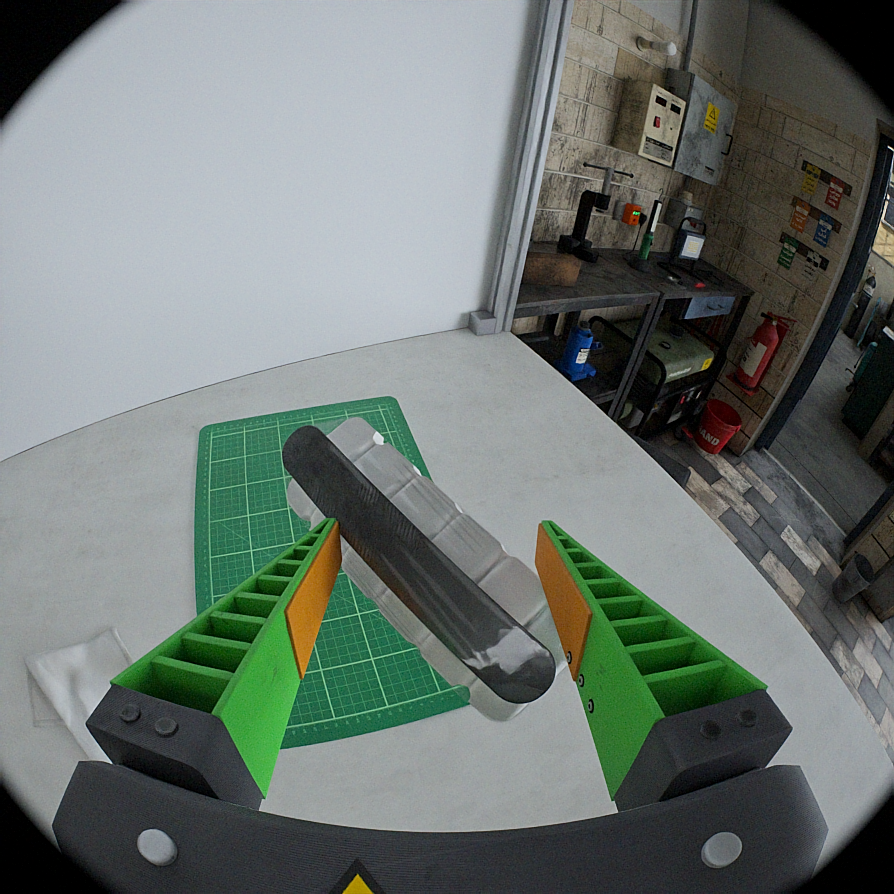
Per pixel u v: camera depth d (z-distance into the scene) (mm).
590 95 1036
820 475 2102
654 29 868
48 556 370
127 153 333
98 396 525
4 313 338
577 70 947
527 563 482
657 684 68
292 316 647
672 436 2131
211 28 267
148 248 443
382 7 347
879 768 231
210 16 251
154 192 396
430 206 633
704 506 1790
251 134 416
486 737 338
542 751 330
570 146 1164
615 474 603
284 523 476
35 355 412
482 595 132
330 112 447
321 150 484
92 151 297
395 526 147
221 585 406
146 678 64
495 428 642
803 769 277
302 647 102
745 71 1119
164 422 568
